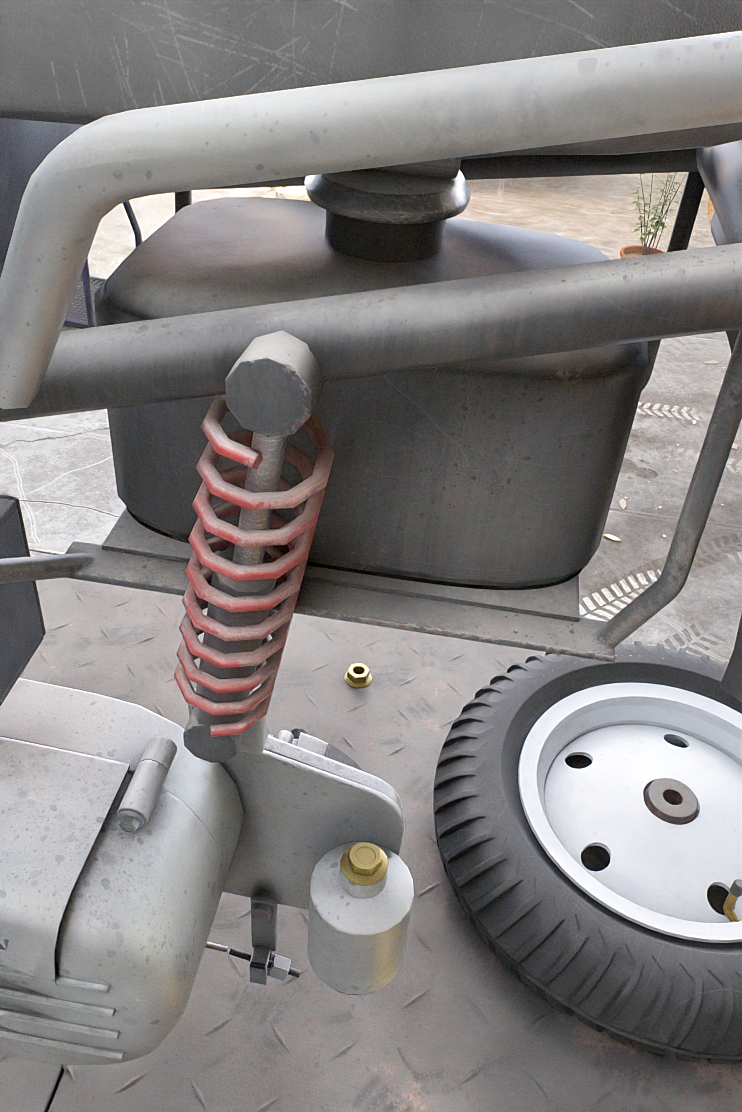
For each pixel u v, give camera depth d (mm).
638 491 2171
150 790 464
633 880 811
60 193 224
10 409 305
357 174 370
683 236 455
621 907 766
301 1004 764
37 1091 699
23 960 432
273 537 332
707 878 812
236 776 547
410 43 251
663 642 1769
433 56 253
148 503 411
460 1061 737
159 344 296
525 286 290
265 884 611
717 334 2900
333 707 1019
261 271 371
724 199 359
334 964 542
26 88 261
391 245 372
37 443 2152
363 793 539
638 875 813
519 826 814
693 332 299
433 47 252
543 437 358
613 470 386
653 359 499
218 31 251
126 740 496
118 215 3346
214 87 259
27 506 1961
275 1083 715
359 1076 723
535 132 215
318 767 543
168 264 376
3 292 253
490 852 788
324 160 218
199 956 491
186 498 400
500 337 293
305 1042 740
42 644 1063
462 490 374
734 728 937
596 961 722
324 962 548
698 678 970
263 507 318
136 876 452
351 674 1042
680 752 920
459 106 211
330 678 1053
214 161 218
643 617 378
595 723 954
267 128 214
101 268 2964
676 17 252
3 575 371
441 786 870
